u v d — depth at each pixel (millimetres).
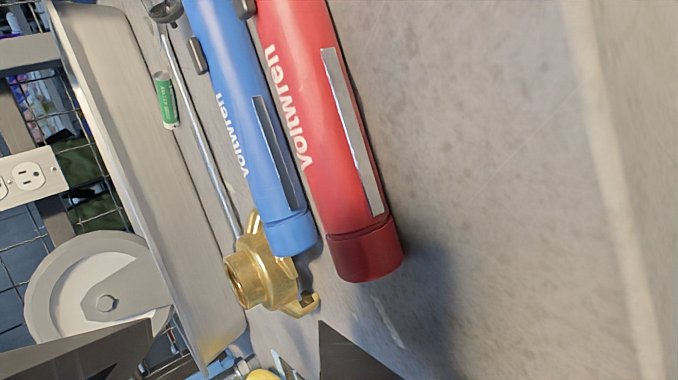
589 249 67
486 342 97
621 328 67
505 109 70
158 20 184
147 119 309
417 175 96
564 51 59
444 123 83
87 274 366
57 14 279
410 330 125
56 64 524
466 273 94
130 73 304
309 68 94
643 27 63
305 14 92
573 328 75
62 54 392
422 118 88
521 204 75
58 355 100
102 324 371
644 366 66
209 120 227
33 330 342
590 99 59
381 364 93
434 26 77
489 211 82
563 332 77
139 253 380
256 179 143
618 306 66
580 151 62
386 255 102
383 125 100
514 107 69
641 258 63
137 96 306
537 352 85
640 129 63
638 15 63
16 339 5700
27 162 485
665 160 66
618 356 69
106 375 118
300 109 96
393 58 89
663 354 66
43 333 344
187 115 241
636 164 62
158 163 311
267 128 138
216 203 289
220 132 217
